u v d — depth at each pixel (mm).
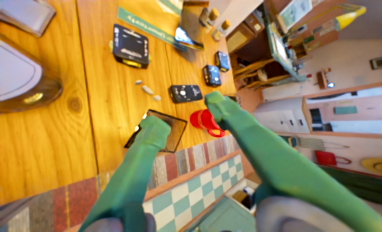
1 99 91
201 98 274
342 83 1528
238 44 1039
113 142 171
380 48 1278
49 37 145
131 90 198
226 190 1345
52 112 138
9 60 80
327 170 1661
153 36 242
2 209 191
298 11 899
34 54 135
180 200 957
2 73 79
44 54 141
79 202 594
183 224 941
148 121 88
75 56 159
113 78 184
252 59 1879
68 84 150
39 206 516
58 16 154
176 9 293
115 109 179
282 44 1186
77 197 592
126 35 185
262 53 1719
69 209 569
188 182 1032
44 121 133
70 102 149
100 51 178
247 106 2056
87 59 166
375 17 1036
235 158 1564
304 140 1875
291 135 2077
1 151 113
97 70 172
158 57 243
